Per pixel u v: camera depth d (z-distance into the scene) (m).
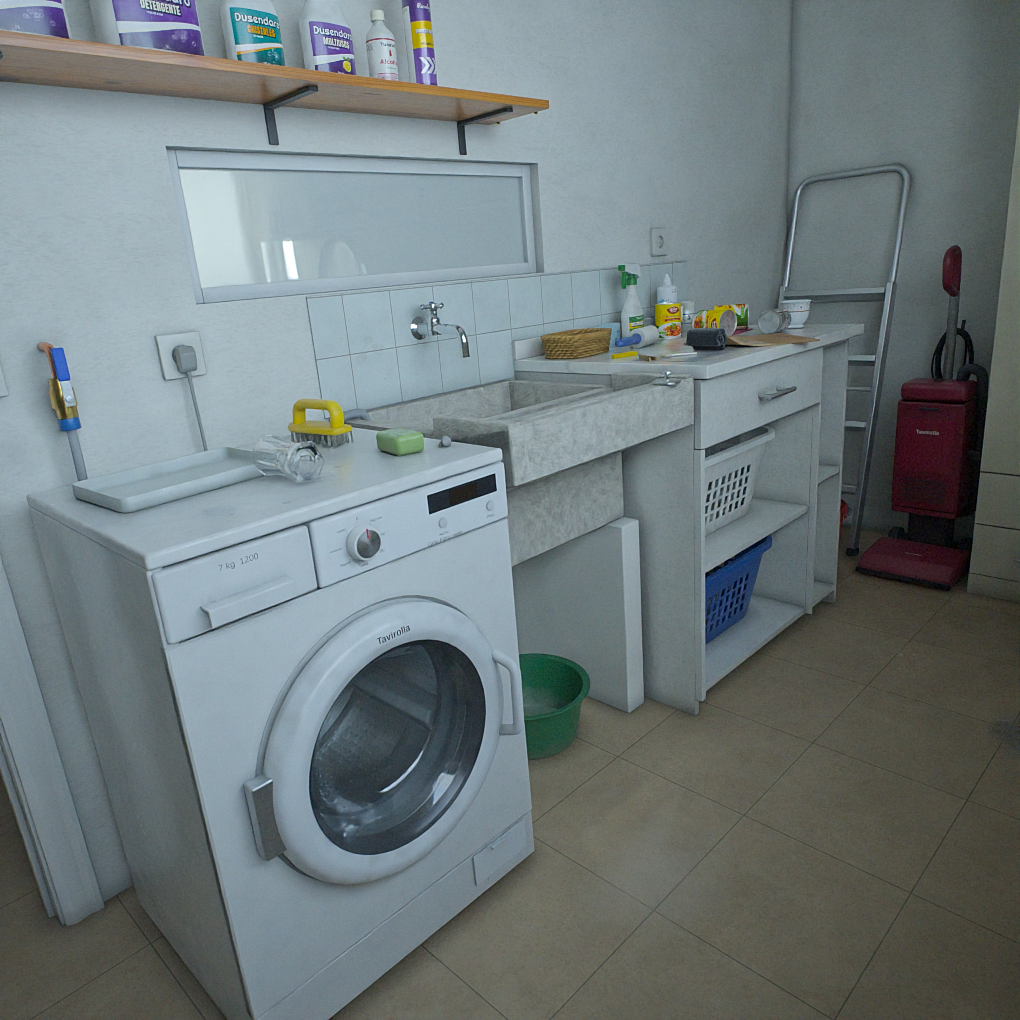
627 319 2.277
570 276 2.215
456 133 1.855
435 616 1.199
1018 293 2.226
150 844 1.299
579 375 1.960
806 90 2.888
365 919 1.255
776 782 1.721
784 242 3.078
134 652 1.051
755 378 1.895
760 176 2.870
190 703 0.982
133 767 1.236
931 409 2.566
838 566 2.835
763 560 2.444
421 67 1.604
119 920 1.491
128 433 1.433
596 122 2.196
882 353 2.776
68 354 1.343
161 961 1.391
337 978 1.235
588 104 2.161
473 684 1.306
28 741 1.382
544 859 1.554
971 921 1.334
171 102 1.396
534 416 1.403
